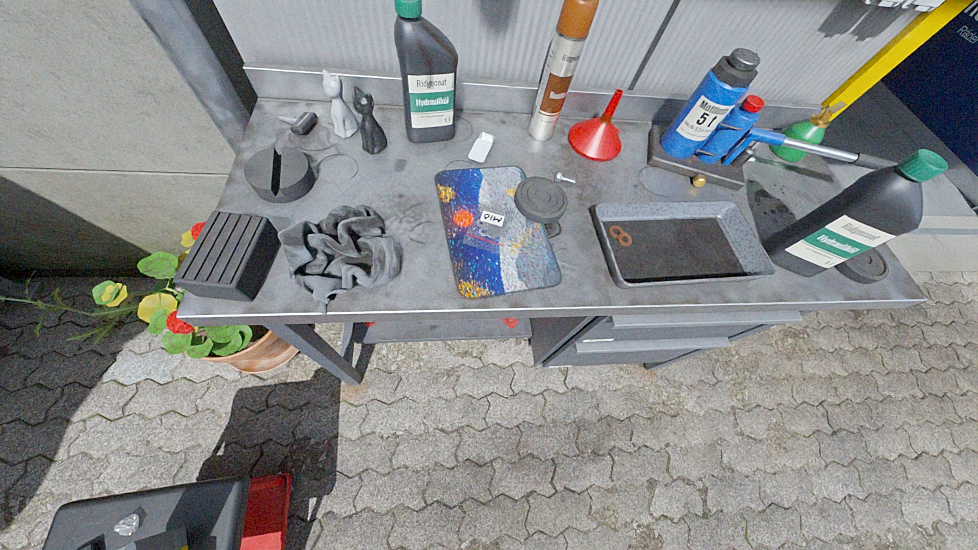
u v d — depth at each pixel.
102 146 0.822
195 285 0.431
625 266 0.578
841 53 0.714
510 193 0.625
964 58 2.223
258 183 0.530
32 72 0.662
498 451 1.184
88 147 0.821
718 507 1.183
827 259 0.570
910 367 1.551
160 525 0.688
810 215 0.561
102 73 0.673
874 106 2.646
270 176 0.539
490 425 1.221
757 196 0.708
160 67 0.670
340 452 1.127
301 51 0.637
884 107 2.625
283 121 0.647
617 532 1.113
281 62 0.651
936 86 2.348
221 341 0.810
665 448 1.257
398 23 0.487
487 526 1.079
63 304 1.105
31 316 1.210
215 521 0.701
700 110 0.614
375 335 1.155
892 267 0.657
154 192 0.969
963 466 1.359
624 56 0.689
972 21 2.188
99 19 0.593
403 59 0.518
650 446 1.253
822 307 0.620
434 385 1.264
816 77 0.760
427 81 0.554
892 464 1.328
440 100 0.591
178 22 0.521
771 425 1.345
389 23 0.606
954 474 1.340
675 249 0.609
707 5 0.615
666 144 0.697
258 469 1.080
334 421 1.167
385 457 1.135
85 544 0.662
